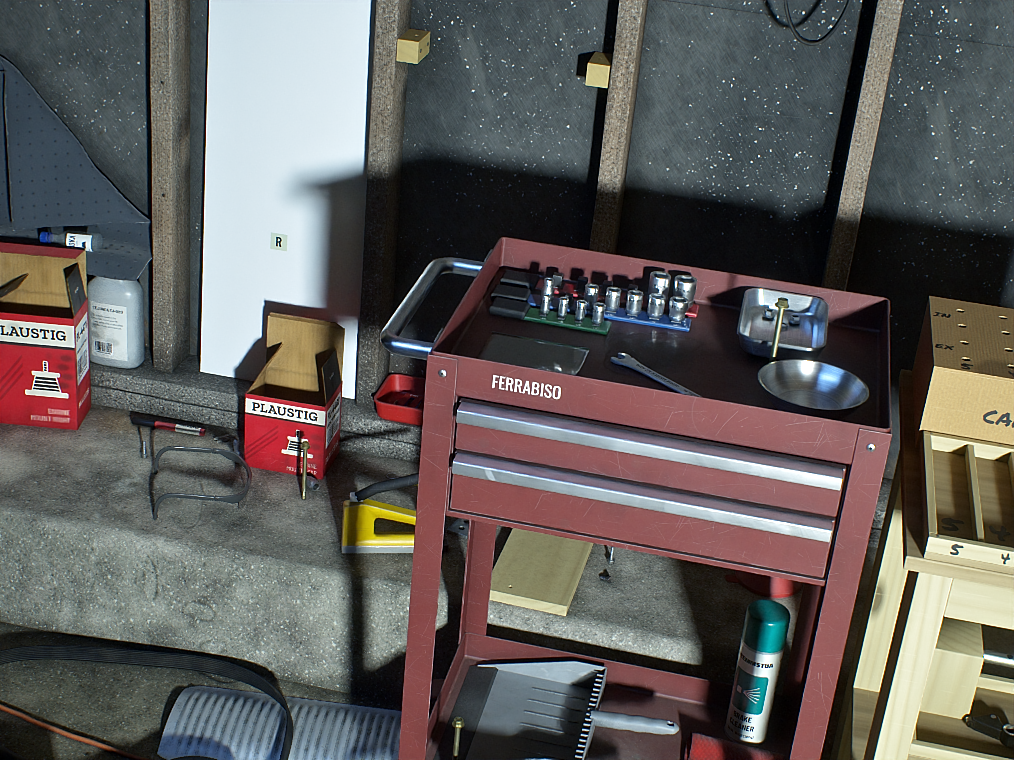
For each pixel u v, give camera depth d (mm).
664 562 2764
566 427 1874
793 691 2458
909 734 1878
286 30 2796
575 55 2736
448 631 2622
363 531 2688
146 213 3041
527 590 2617
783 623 2325
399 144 2844
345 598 2642
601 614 2607
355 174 2869
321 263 2949
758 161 2747
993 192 2683
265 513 2796
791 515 1875
